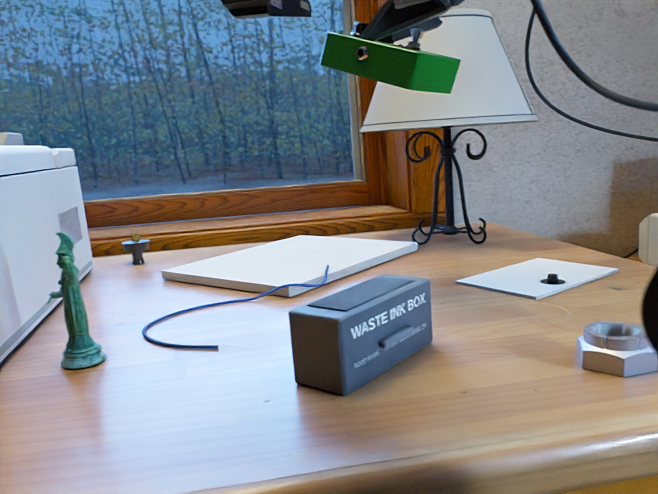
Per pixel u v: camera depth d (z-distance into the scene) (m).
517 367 0.416
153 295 0.688
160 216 1.155
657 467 0.324
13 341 0.506
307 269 0.717
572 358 0.426
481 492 0.306
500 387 0.385
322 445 0.326
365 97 1.186
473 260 0.766
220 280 0.699
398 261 0.789
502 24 1.076
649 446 0.321
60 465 0.323
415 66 0.510
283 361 0.455
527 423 0.336
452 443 0.320
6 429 0.370
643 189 1.196
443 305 0.576
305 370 0.400
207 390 0.410
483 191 1.132
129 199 1.149
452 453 0.311
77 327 0.464
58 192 0.712
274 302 0.625
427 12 0.521
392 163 1.173
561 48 0.333
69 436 0.355
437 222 1.106
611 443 0.318
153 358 0.480
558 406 0.354
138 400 0.400
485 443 0.318
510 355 0.439
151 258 0.924
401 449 0.317
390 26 0.546
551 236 1.177
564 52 0.334
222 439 0.340
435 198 0.892
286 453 0.320
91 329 0.570
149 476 0.306
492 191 1.135
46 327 0.586
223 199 1.172
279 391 0.401
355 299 0.412
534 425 0.334
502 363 0.425
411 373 0.417
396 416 0.355
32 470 0.319
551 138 1.137
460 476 0.302
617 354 0.390
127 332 0.553
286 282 0.658
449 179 0.896
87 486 0.301
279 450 0.324
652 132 1.176
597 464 0.316
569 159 1.153
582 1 1.096
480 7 1.063
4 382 0.448
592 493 0.362
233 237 1.039
